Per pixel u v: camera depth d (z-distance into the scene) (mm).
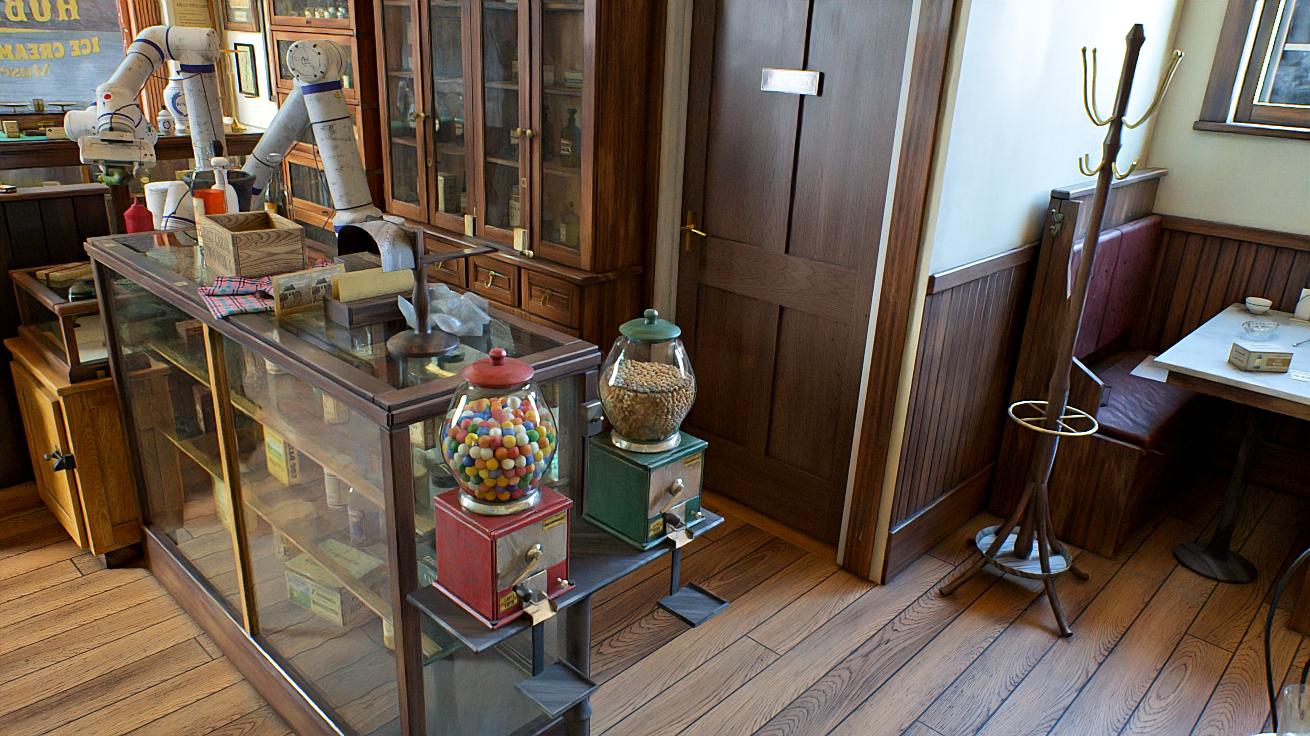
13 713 2250
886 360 2738
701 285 3339
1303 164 3465
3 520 3091
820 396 3078
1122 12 3145
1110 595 2973
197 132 3390
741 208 3128
